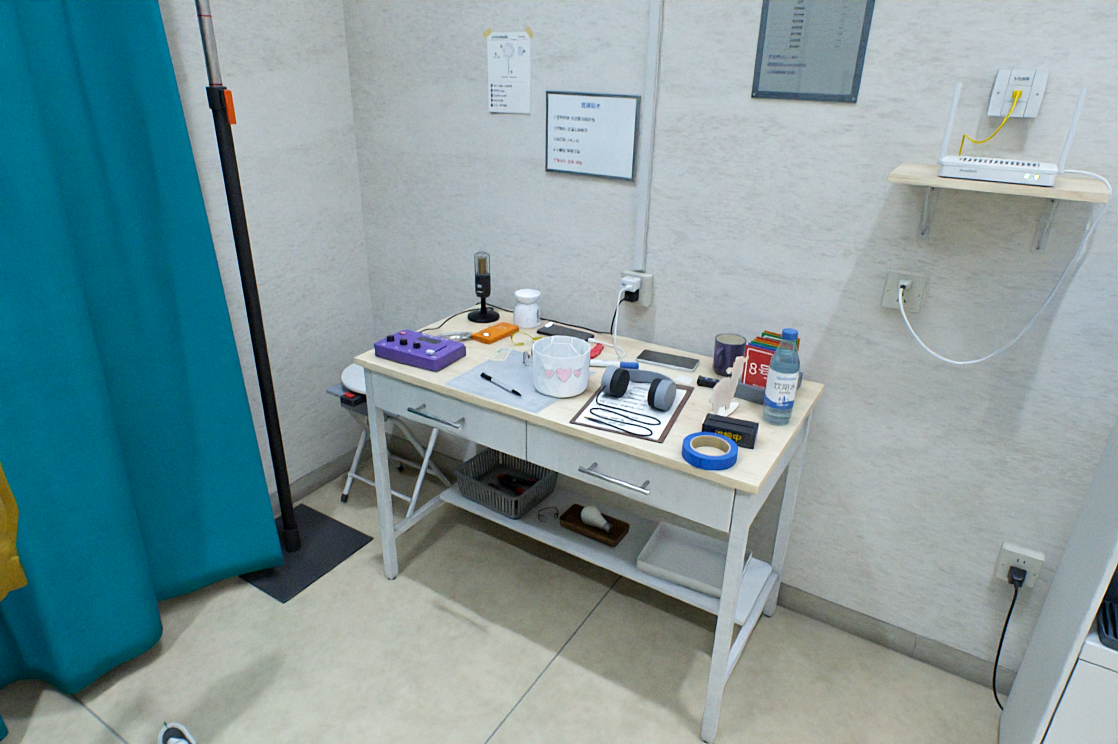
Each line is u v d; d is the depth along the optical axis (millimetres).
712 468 1384
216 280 1783
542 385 1660
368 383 1888
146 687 1779
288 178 2196
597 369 1822
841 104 1564
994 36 1381
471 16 1987
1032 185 1275
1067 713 1306
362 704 1747
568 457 1591
